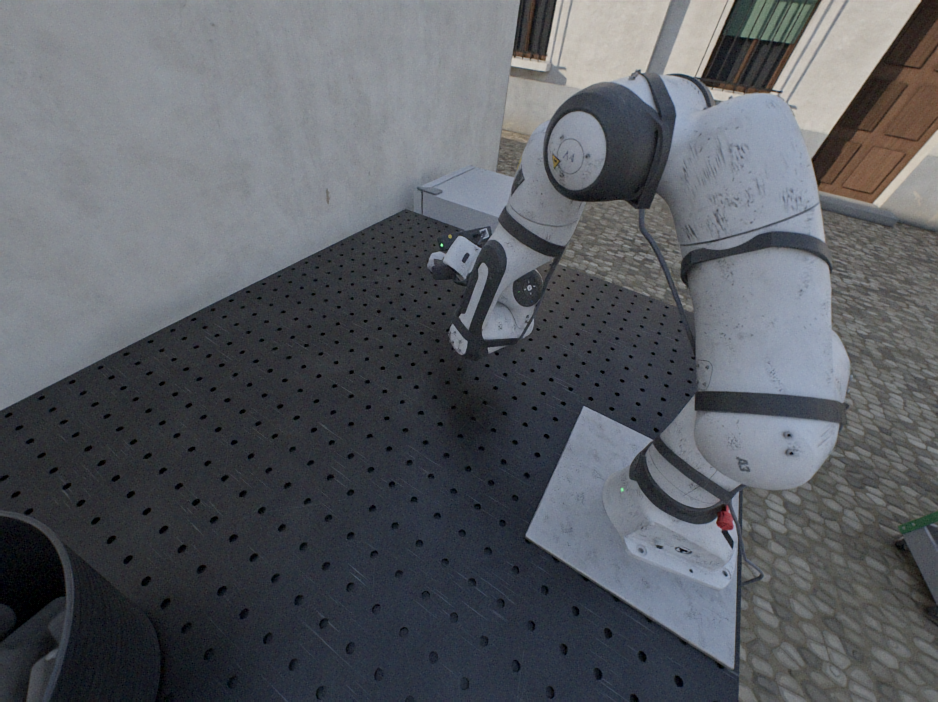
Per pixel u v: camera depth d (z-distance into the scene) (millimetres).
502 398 779
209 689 416
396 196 1626
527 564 545
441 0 1369
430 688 435
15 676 347
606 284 1161
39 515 532
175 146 829
